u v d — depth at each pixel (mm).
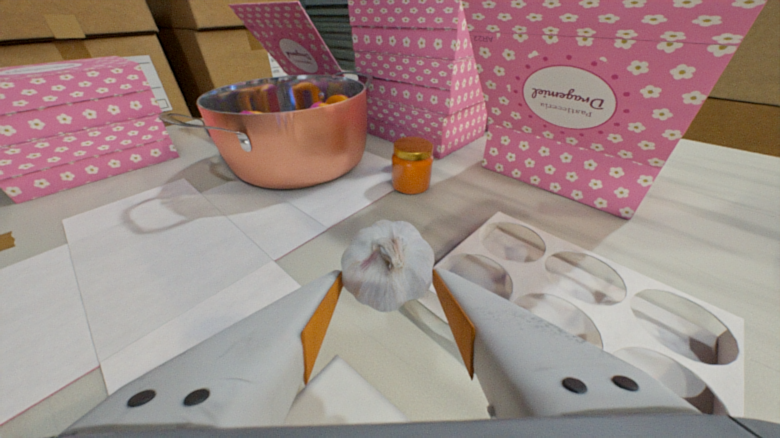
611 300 264
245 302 267
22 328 247
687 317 251
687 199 402
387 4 444
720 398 174
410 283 141
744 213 373
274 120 345
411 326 248
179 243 336
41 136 408
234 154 384
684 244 327
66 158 431
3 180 397
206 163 517
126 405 54
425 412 195
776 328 240
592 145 349
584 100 301
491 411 72
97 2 613
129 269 303
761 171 466
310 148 379
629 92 264
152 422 50
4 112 374
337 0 1239
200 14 757
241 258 315
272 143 361
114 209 396
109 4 628
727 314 221
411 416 193
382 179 455
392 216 378
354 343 236
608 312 224
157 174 485
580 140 354
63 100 409
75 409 198
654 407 53
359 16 487
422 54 449
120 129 462
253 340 79
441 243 334
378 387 208
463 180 453
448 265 287
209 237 345
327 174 421
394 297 137
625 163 338
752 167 478
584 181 379
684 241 331
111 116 455
